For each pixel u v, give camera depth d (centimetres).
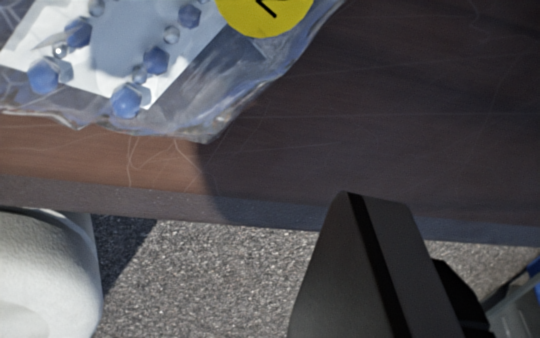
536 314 241.2
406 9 19.6
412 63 21.4
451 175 26.8
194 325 213.8
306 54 20.2
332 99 21.9
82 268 28.3
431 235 30.2
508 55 22.0
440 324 6.4
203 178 23.6
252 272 195.7
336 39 19.9
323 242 8.5
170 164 22.7
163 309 201.7
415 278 6.9
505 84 23.1
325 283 8.1
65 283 27.4
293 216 26.6
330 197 26.1
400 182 26.4
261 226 26.9
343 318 7.3
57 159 21.3
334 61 20.6
